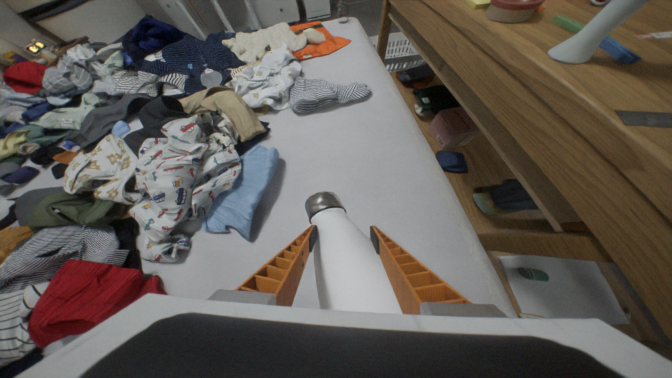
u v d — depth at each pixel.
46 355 0.270
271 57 0.509
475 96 0.387
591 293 0.425
